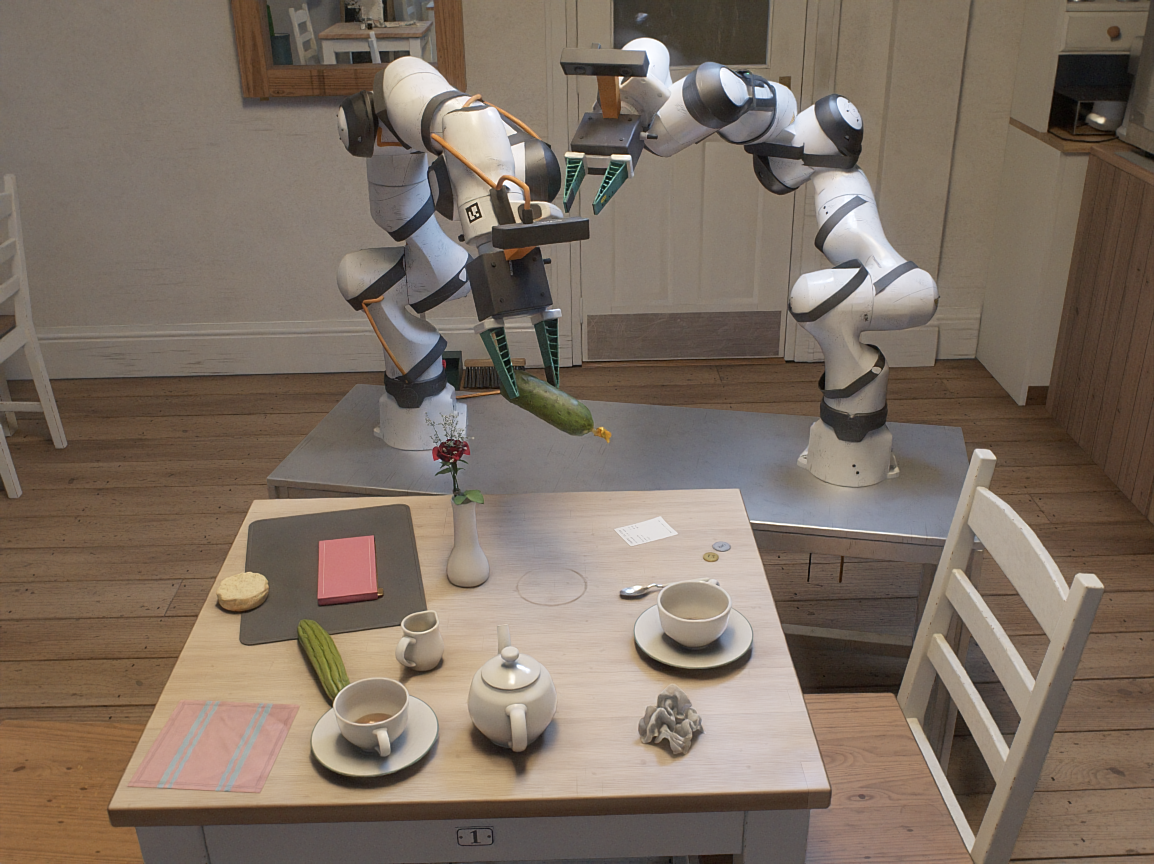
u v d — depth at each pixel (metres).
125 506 3.402
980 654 2.701
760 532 1.987
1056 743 2.420
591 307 4.248
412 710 1.370
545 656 1.486
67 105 3.878
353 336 4.248
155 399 4.109
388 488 2.103
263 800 1.257
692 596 1.523
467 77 3.875
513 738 1.264
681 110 1.759
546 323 1.535
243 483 3.524
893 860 1.549
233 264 4.138
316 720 1.378
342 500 1.868
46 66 3.820
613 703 1.400
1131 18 3.563
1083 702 2.538
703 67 1.741
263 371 4.300
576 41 3.833
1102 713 2.503
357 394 2.490
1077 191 3.637
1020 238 3.913
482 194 1.477
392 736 1.295
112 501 3.430
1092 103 3.620
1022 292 3.908
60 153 3.948
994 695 2.565
